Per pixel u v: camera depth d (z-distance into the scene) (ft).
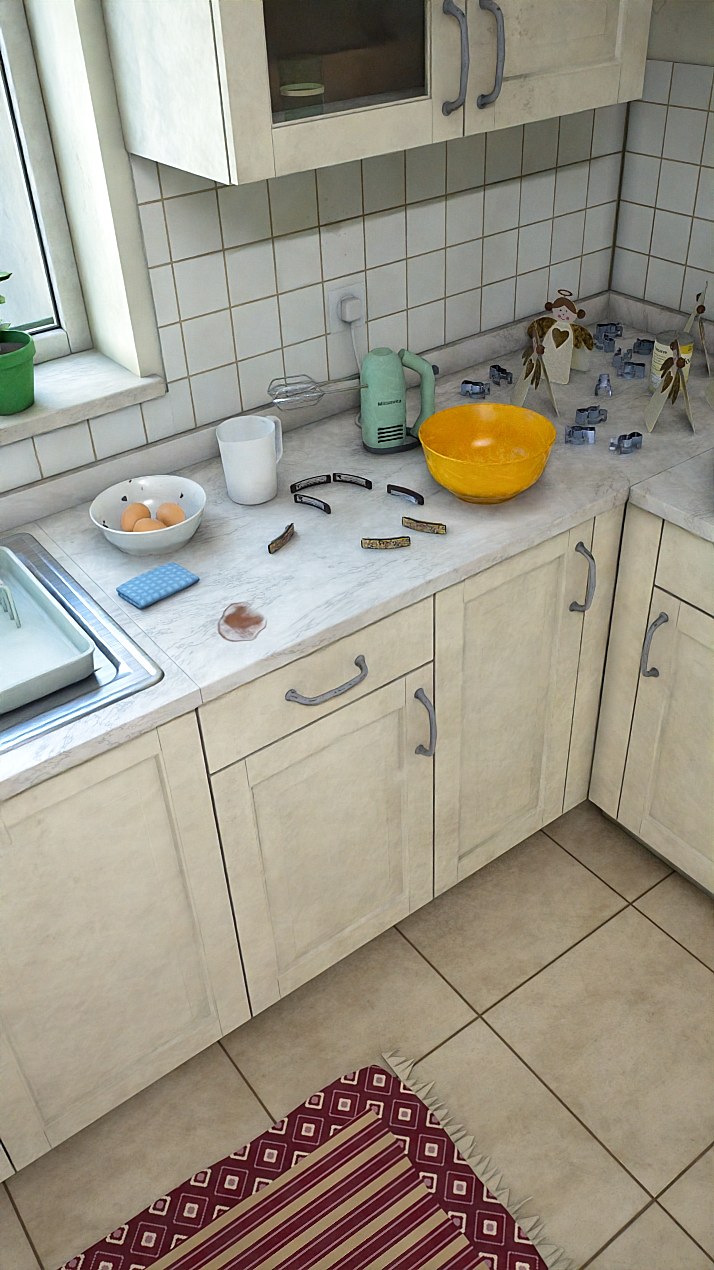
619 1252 5.284
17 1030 4.939
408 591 5.030
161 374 5.881
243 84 4.250
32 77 5.333
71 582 5.195
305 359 6.408
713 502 5.572
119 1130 5.924
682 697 6.195
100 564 5.345
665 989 6.499
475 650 5.742
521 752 6.540
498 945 6.821
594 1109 5.896
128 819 4.705
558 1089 6.002
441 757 6.010
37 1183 5.702
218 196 5.562
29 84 5.339
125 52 4.779
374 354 5.906
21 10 5.161
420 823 6.205
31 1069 5.136
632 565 6.090
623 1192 5.523
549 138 6.766
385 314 6.623
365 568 5.200
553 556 5.752
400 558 5.260
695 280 7.163
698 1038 6.220
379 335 6.675
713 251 6.959
